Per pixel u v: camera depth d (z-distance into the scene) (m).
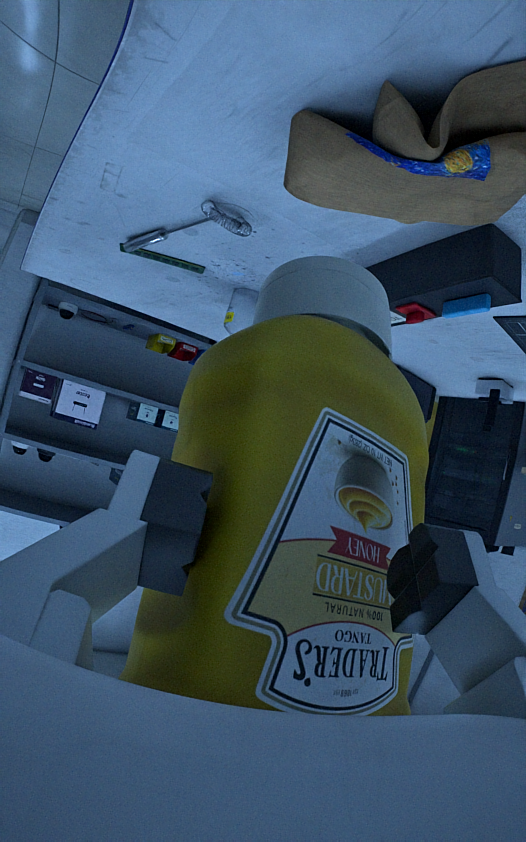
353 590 0.086
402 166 0.229
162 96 0.286
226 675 0.066
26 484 2.438
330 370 0.101
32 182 1.933
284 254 0.554
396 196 0.269
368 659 0.083
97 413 2.319
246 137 0.330
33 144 1.553
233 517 0.081
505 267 0.337
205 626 0.071
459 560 0.077
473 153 0.214
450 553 0.078
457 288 0.374
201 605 0.074
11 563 0.051
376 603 0.089
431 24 0.178
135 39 0.227
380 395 0.107
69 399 2.234
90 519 0.063
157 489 0.073
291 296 0.122
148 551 0.071
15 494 2.351
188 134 0.339
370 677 0.081
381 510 0.099
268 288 0.132
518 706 0.051
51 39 0.993
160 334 2.471
